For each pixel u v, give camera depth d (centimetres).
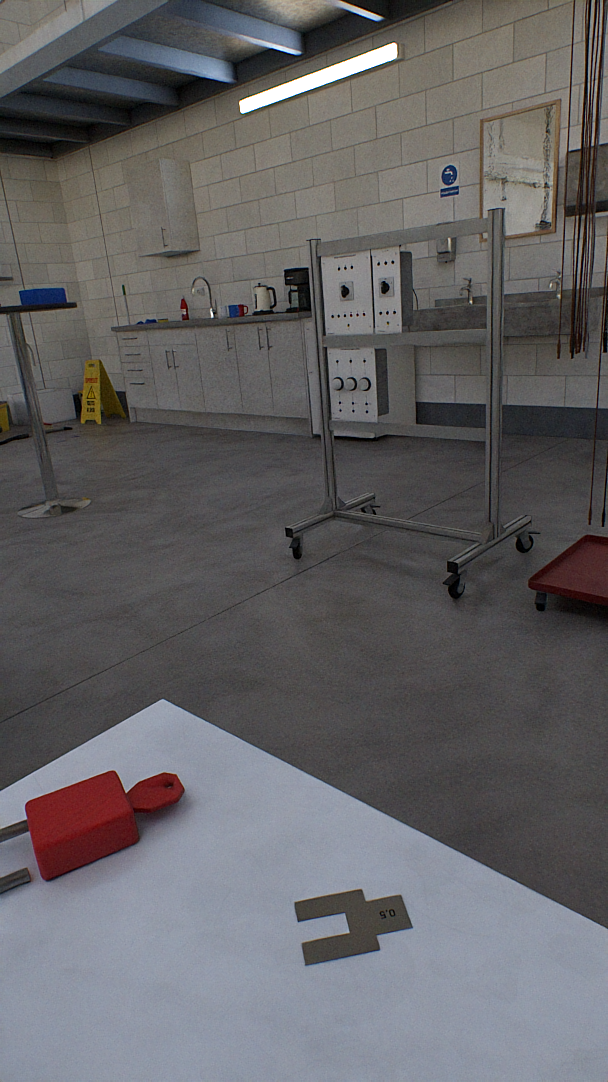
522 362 449.6
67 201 726.8
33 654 216.0
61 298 350.5
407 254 236.8
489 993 23.9
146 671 199.6
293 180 526.1
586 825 129.4
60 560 299.4
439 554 268.2
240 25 434.2
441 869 29.2
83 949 27.0
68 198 724.1
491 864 122.6
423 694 176.1
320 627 217.0
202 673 195.8
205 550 295.8
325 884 29.0
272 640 211.4
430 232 221.3
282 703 177.6
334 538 296.5
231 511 349.1
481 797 138.9
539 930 26.1
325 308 259.7
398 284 235.8
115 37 420.3
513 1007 23.4
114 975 25.8
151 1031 23.6
